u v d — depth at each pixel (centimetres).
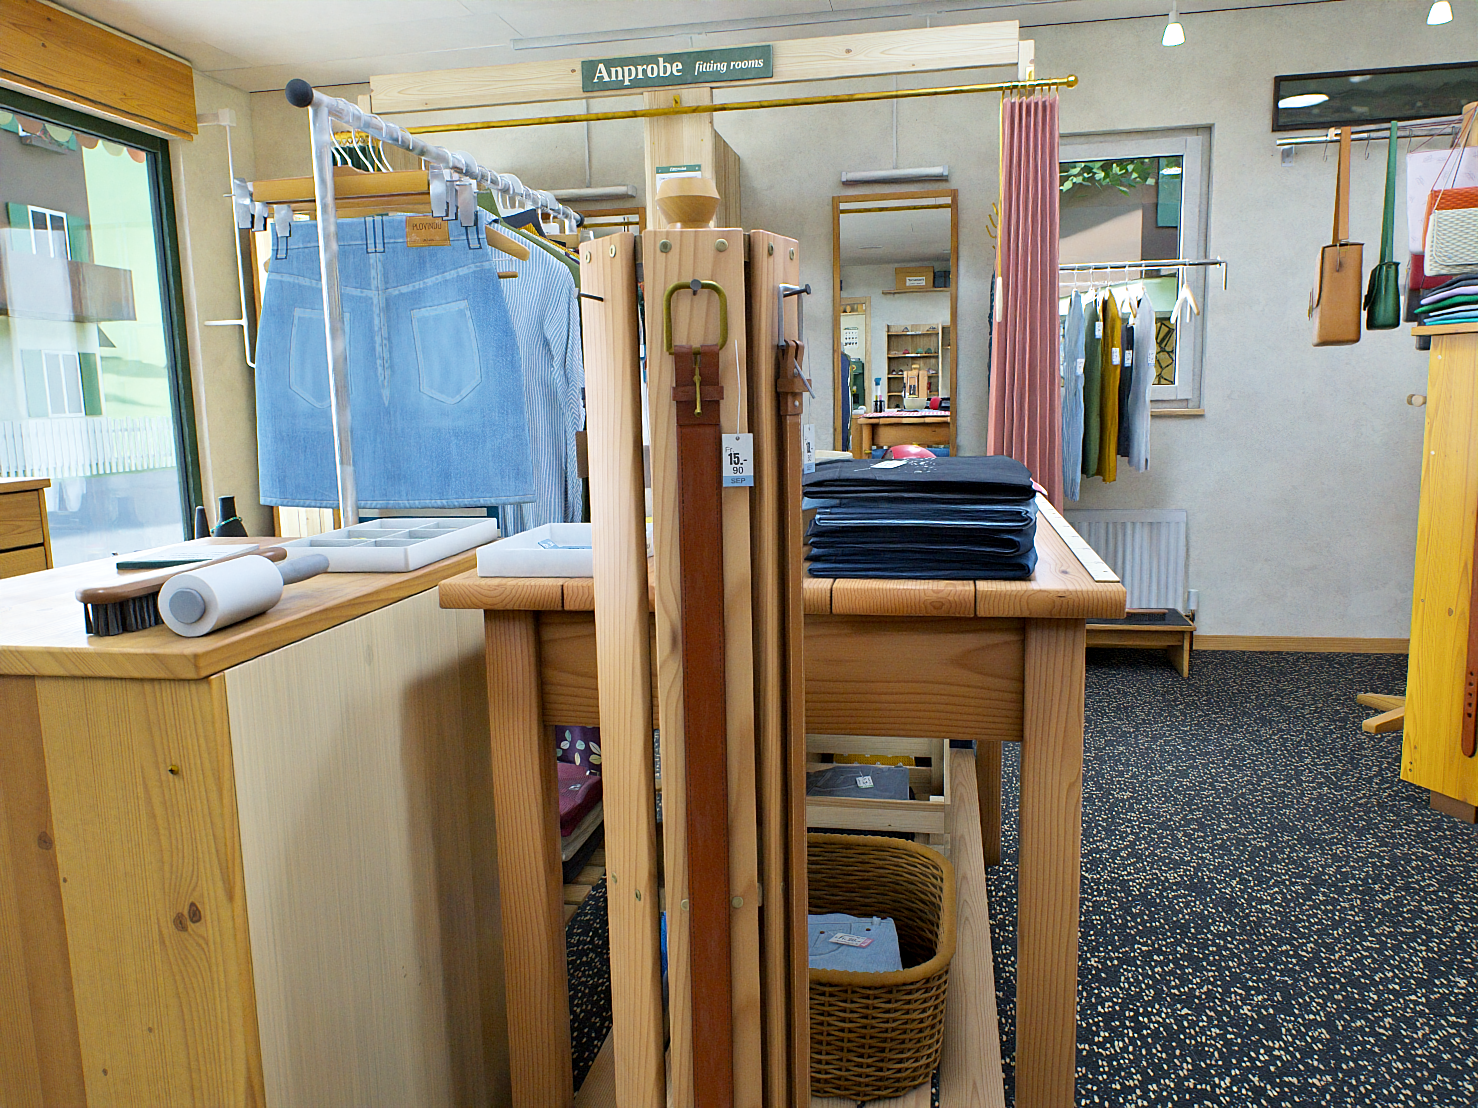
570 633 115.3
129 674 84.4
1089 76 421.3
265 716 91.5
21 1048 93.5
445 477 166.9
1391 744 324.9
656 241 77.7
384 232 163.2
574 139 462.4
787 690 85.4
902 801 166.7
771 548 83.0
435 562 124.7
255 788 90.2
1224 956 207.8
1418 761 276.4
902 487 106.7
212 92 462.1
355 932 105.7
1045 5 398.1
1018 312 329.4
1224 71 412.3
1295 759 314.1
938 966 125.7
